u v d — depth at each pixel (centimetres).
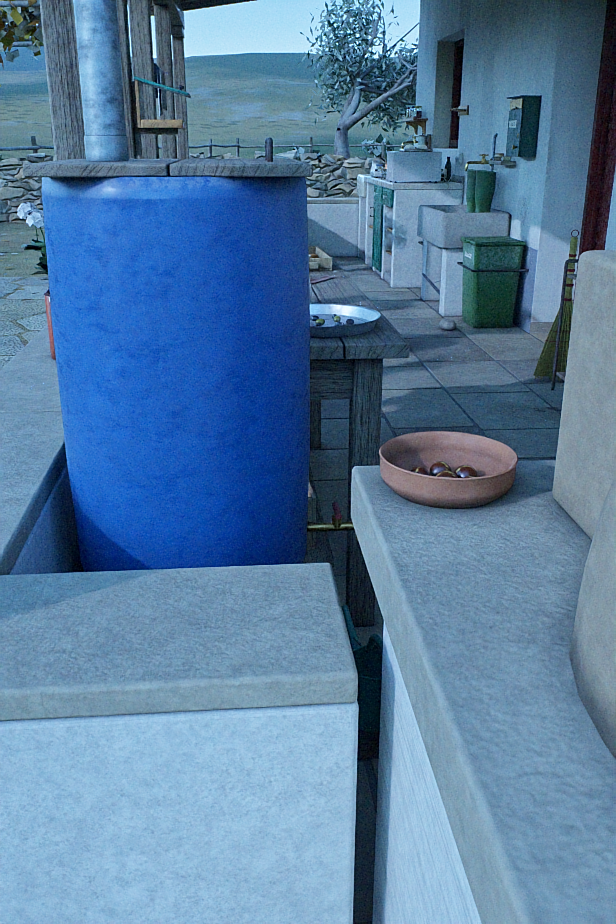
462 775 66.1
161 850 107.6
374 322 206.3
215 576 123.1
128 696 99.0
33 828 104.6
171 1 703.3
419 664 81.2
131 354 137.4
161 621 111.5
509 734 69.0
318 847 109.6
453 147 818.2
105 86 140.5
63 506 173.8
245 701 100.6
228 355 139.2
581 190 542.5
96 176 128.3
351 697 101.7
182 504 146.3
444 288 619.3
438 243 611.3
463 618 85.8
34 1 799.4
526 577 93.8
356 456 208.0
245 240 134.9
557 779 64.1
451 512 110.3
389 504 112.7
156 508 146.8
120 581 121.6
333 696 101.4
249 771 104.3
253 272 137.2
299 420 155.8
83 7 136.2
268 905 112.5
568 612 86.9
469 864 64.8
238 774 104.4
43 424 189.0
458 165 739.7
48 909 109.5
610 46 508.9
